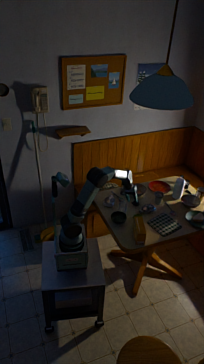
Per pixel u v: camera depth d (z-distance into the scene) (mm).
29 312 2232
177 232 1997
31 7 1965
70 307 2047
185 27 2455
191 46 2577
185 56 2611
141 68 2510
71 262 1783
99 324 2123
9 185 2690
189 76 2747
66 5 2036
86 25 2158
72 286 1800
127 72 2491
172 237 1954
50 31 2091
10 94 2235
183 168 3297
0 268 2576
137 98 1627
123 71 2457
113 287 2441
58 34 2122
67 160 2772
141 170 3184
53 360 1946
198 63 2703
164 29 2397
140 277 2428
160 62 2553
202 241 2662
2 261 2643
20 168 2632
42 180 2795
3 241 2854
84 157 2803
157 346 1455
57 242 1799
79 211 1636
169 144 3120
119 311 2259
